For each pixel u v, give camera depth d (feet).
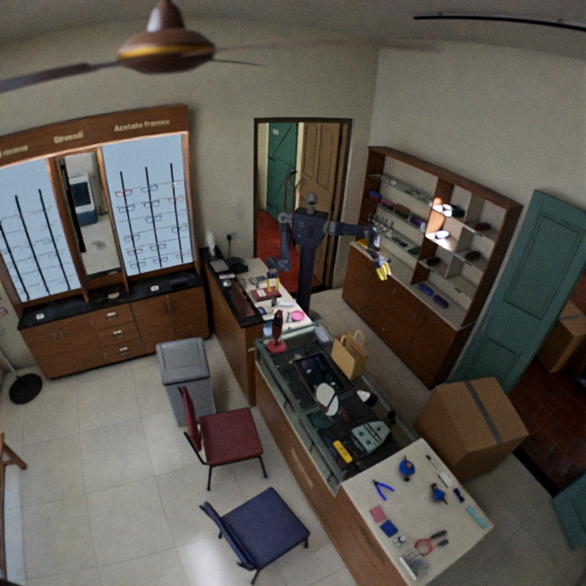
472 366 8.522
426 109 8.364
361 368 6.664
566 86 4.650
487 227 7.394
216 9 5.820
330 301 13.772
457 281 8.610
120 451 7.875
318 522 6.763
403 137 9.533
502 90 6.074
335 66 8.925
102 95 6.778
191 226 9.504
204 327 11.035
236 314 7.779
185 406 6.271
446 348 8.861
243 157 9.513
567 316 10.243
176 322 10.400
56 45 5.507
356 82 9.517
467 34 5.532
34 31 4.771
